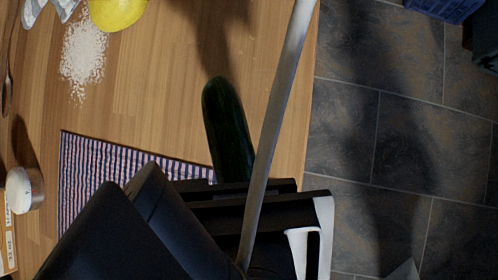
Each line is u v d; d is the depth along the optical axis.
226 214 0.172
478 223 1.067
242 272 0.105
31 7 0.420
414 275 1.133
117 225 0.061
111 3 0.336
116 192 0.066
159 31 0.391
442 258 1.112
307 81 0.350
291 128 0.355
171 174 0.386
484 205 1.060
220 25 0.372
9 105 0.465
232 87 0.256
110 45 0.409
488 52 0.832
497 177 1.039
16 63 0.467
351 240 1.210
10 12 0.477
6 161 0.478
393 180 1.167
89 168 0.417
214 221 0.167
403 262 1.157
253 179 0.094
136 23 0.399
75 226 0.052
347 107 1.208
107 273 0.051
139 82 0.398
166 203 0.083
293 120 0.354
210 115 0.251
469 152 1.079
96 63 0.415
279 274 0.140
